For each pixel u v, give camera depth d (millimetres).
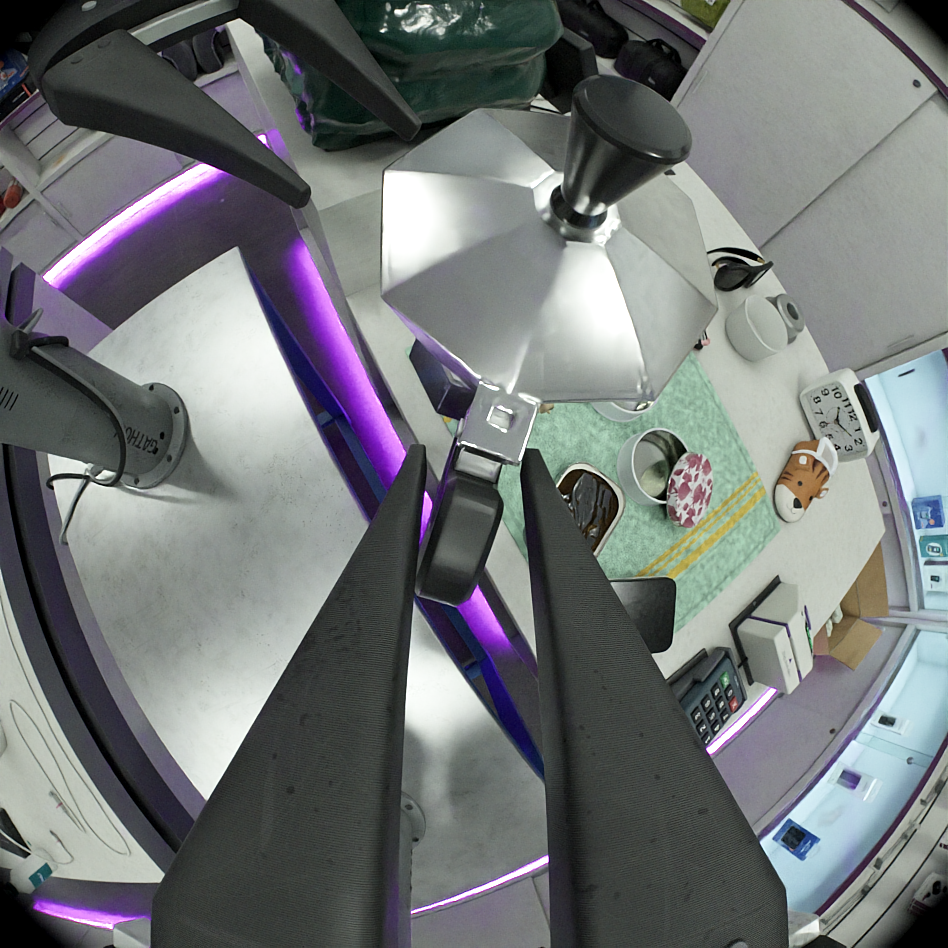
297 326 1236
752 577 410
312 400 1206
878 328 767
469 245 80
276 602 347
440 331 85
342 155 270
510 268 81
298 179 90
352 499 373
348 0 113
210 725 312
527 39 156
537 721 1140
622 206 80
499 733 354
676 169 512
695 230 93
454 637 1154
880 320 747
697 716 323
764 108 667
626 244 81
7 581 236
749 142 804
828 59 367
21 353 129
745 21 467
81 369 204
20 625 231
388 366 390
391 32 131
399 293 84
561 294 82
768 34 449
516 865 325
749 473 425
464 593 87
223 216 1265
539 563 74
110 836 195
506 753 351
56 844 158
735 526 411
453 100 207
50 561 327
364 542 73
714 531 406
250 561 349
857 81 347
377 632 59
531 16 143
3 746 170
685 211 92
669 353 92
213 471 357
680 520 366
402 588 66
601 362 88
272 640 340
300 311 1245
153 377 360
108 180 918
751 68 592
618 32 903
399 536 74
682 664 382
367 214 292
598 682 54
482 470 101
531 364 86
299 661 53
